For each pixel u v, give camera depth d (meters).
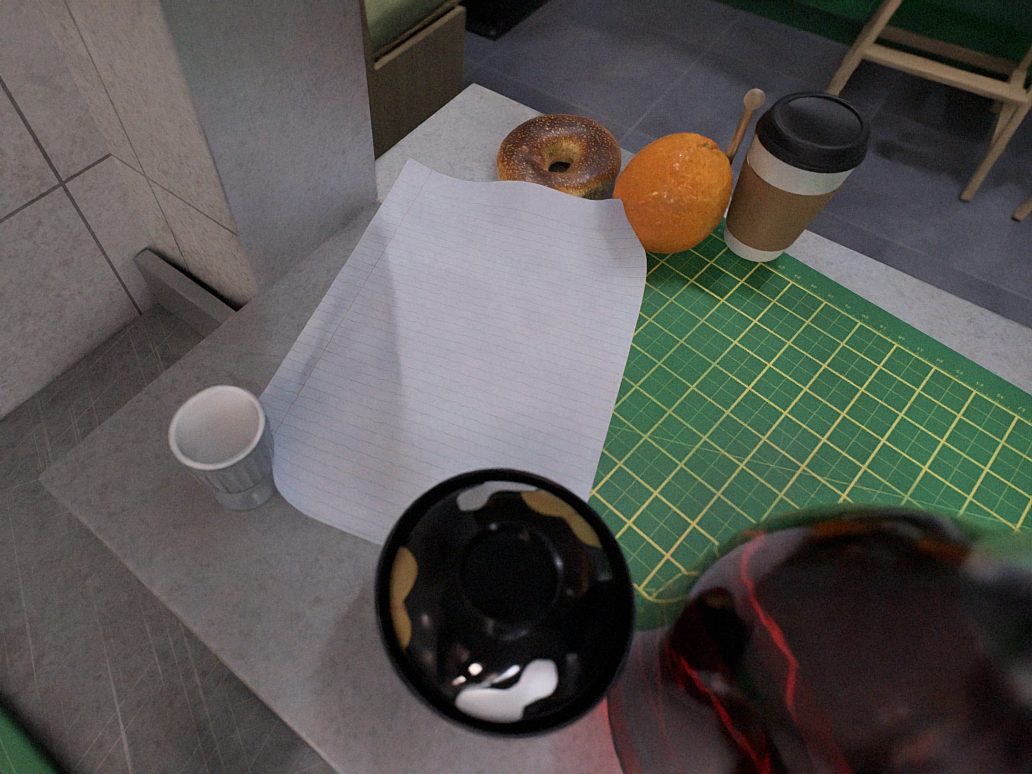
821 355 0.430
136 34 0.334
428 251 0.486
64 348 0.525
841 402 0.409
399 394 0.411
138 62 0.352
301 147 0.417
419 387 0.413
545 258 0.480
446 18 1.853
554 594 0.249
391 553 0.290
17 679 0.400
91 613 0.422
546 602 0.254
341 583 0.346
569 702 0.250
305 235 0.467
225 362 0.428
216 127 0.354
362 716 0.311
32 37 0.392
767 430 0.398
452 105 0.591
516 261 0.480
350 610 0.339
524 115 0.583
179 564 0.352
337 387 0.417
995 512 0.368
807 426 0.399
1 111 0.398
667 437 0.395
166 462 0.386
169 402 0.410
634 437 0.394
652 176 0.429
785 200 0.418
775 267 0.475
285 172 0.417
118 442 0.394
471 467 0.382
